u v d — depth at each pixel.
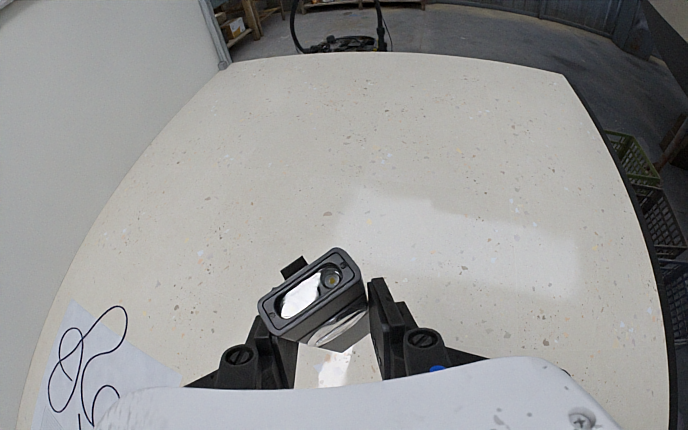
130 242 0.474
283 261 0.418
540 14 3.110
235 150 0.595
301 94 0.704
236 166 0.561
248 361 0.073
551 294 0.335
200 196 0.523
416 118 0.589
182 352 0.339
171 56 0.683
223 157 0.586
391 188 0.479
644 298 0.293
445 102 0.619
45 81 0.324
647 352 0.244
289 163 0.545
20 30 0.215
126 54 0.524
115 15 0.443
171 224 0.488
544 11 3.141
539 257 0.371
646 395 0.208
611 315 0.295
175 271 0.424
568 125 0.544
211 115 0.713
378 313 0.093
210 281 0.408
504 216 0.421
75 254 0.472
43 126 0.349
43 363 0.305
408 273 0.386
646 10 1.243
